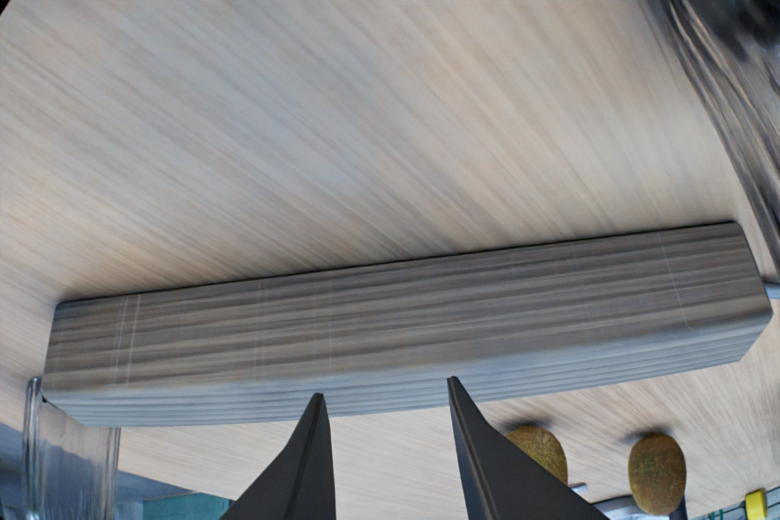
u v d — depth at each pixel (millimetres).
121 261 209
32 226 187
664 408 403
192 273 219
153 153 166
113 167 168
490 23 139
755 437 547
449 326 202
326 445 163
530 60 149
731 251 204
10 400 331
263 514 120
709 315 192
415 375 198
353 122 164
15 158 158
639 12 136
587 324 196
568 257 211
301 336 206
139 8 124
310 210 194
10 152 155
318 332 206
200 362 205
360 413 226
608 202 201
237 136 164
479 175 186
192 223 195
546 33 142
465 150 176
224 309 215
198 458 427
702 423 455
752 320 190
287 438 389
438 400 219
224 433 377
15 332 251
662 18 137
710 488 798
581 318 198
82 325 219
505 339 197
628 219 210
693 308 194
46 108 144
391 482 510
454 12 136
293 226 200
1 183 166
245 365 202
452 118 165
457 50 145
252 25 134
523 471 125
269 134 165
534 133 172
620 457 513
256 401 210
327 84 152
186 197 184
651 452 428
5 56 123
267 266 219
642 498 421
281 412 221
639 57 148
